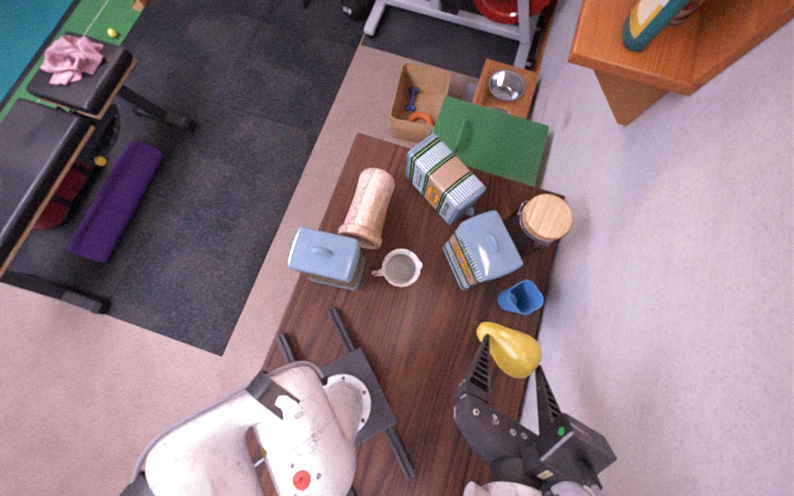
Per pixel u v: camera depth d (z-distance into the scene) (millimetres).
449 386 672
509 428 305
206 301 1390
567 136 936
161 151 1554
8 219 1010
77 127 1102
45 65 1138
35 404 1290
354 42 1720
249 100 1627
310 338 691
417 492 626
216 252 1441
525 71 1454
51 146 1071
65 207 1424
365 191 678
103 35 1703
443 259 735
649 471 360
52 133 1083
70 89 1124
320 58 1693
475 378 346
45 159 1060
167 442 312
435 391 669
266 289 1411
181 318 1371
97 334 1357
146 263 1425
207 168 1536
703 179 417
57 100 1122
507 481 268
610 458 233
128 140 1565
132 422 1280
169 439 314
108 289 1396
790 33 365
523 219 598
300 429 344
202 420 326
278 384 353
